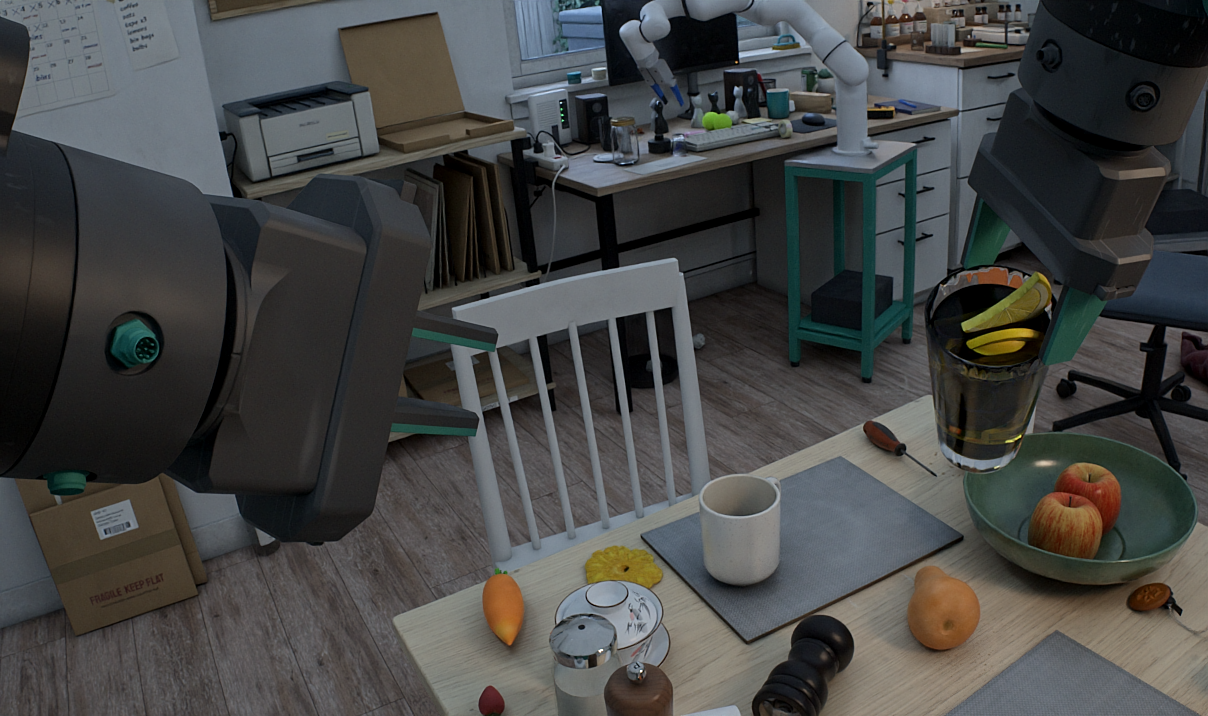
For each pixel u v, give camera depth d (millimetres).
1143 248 418
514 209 3227
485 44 2983
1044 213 437
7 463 200
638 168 2691
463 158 2879
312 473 278
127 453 219
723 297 3709
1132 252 415
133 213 210
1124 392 2420
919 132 3101
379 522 2474
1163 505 904
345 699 1860
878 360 3041
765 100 3498
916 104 3183
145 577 2167
